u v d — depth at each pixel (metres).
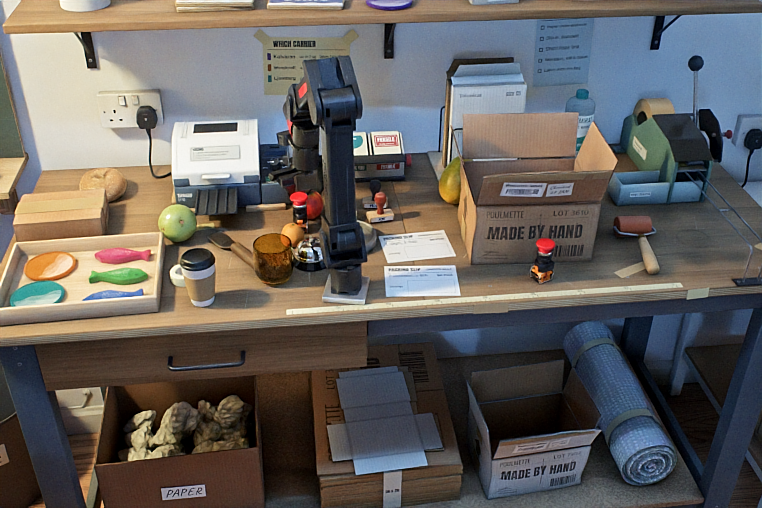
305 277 1.736
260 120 2.129
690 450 2.328
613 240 1.873
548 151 1.875
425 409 2.220
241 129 1.965
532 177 1.631
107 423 2.087
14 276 1.710
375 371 2.331
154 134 2.111
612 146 2.261
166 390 2.251
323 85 1.531
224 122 1.995
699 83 2.239
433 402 2.243
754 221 1.950
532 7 1.820
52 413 1.721
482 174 1.889
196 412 2.166
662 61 2.190
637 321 2.577
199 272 1.589
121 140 2.108
